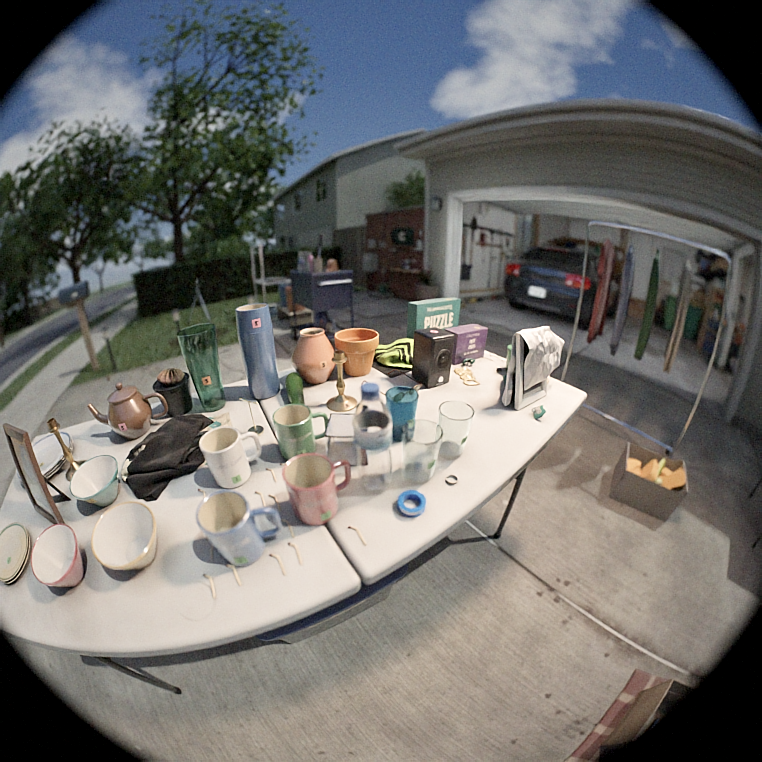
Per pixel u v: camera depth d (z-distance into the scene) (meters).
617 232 6.716
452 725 0.306
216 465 0.421
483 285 6.214
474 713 0.335
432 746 0.234
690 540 0.588
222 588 0.270
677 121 0.710
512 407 0.708
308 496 0.360
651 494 0.871
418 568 0.930
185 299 6.059
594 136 1.904
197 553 0.314
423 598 0.803
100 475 0.375
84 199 3.490
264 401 0.747
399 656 0.588
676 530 0.699
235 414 0.681
